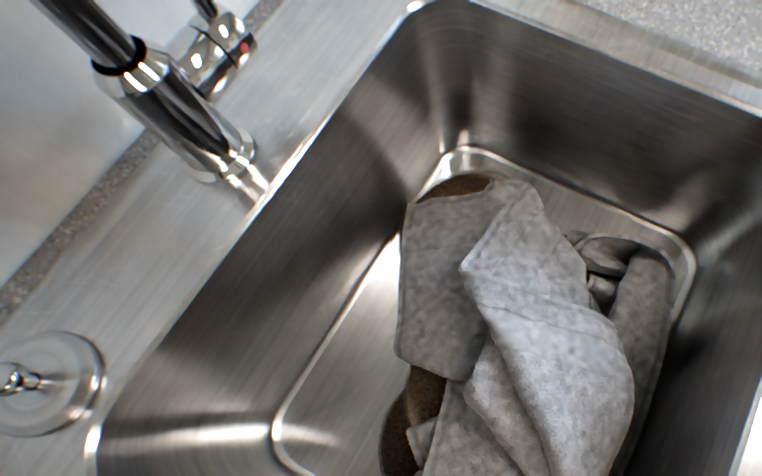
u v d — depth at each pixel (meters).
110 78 0.208
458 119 0.455
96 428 0.243
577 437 0.305
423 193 0.480
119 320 0.258
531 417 0.297
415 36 0.351
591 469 0.316
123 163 0.291
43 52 0.235
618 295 0.384
